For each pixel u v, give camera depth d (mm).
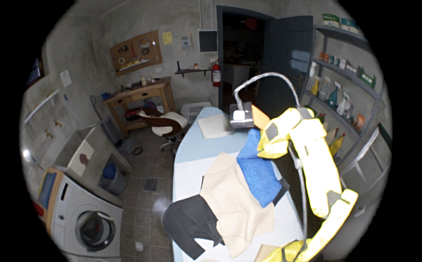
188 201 259
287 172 1138
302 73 948
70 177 374
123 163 1142
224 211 222
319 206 60
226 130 464
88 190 550
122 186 1025
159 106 1818
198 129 512
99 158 723
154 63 1461
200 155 398
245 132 480
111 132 1296
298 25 589
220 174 329
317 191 69
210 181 310
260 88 2167
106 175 942
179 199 276
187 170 351
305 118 106
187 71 1413
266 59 1654
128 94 1268
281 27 885
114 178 904
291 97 1294
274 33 1109
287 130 131
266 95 1962
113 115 1475
